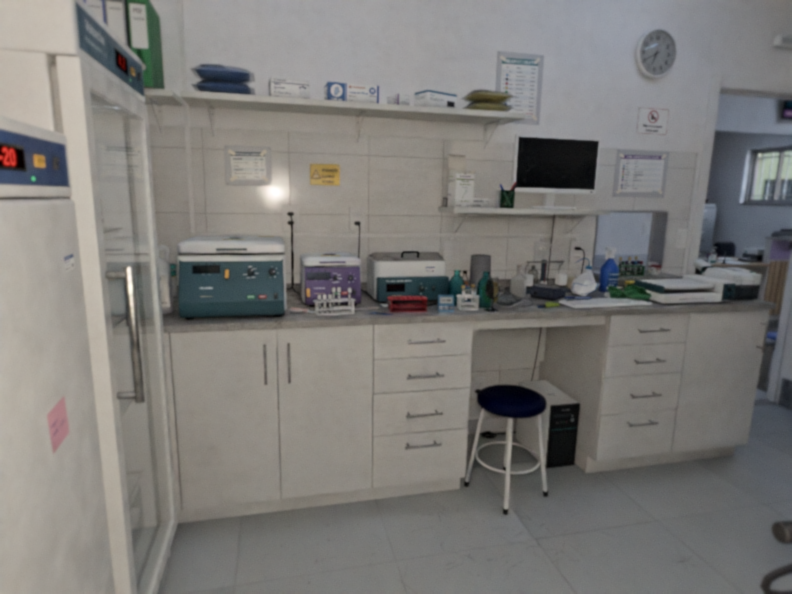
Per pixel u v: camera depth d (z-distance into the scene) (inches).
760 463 110.14
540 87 108.47
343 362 84.57
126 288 47.22
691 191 122.71
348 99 91.75
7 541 28.83
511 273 115.52
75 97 42.29
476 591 72.47
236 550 79.80
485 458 109.80
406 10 99.17
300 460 86.14
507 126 108.61
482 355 115.70
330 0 95.60
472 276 108.20
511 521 88.44
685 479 103.11
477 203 107.72
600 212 106.93
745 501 95.89
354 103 90.85
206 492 83.30
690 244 125.15
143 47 80.28
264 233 100.56
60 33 41.18
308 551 79.91
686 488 99.85
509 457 89.71
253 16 93.05
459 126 106.13
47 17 40.77
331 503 92.15
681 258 125.78
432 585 73.42
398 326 85.65
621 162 116.51
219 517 87.57
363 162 102.82
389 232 106.92
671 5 112.16
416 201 107.00
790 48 121.13
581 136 113.13
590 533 85.68
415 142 104.54
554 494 96.86
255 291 80.51
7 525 28.88
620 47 111.23
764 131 198.97
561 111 110.86
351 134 101.13
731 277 104.32
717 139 314.14
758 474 105.61
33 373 32.45
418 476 92.22
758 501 95.98
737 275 103.75
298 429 84.98
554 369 115.40
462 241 111.19
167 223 96.33
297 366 82.82
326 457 87.18
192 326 76.52
